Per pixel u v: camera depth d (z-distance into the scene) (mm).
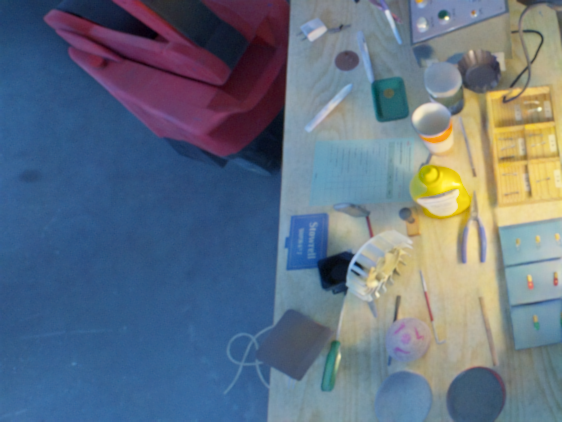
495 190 983
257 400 1519
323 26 1089
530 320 894
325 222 948
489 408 845
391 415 830
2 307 1626
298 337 854
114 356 1567
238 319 1601
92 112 1859
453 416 800
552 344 880
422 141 1021
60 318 1610
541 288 913
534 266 928
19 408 1531
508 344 881
